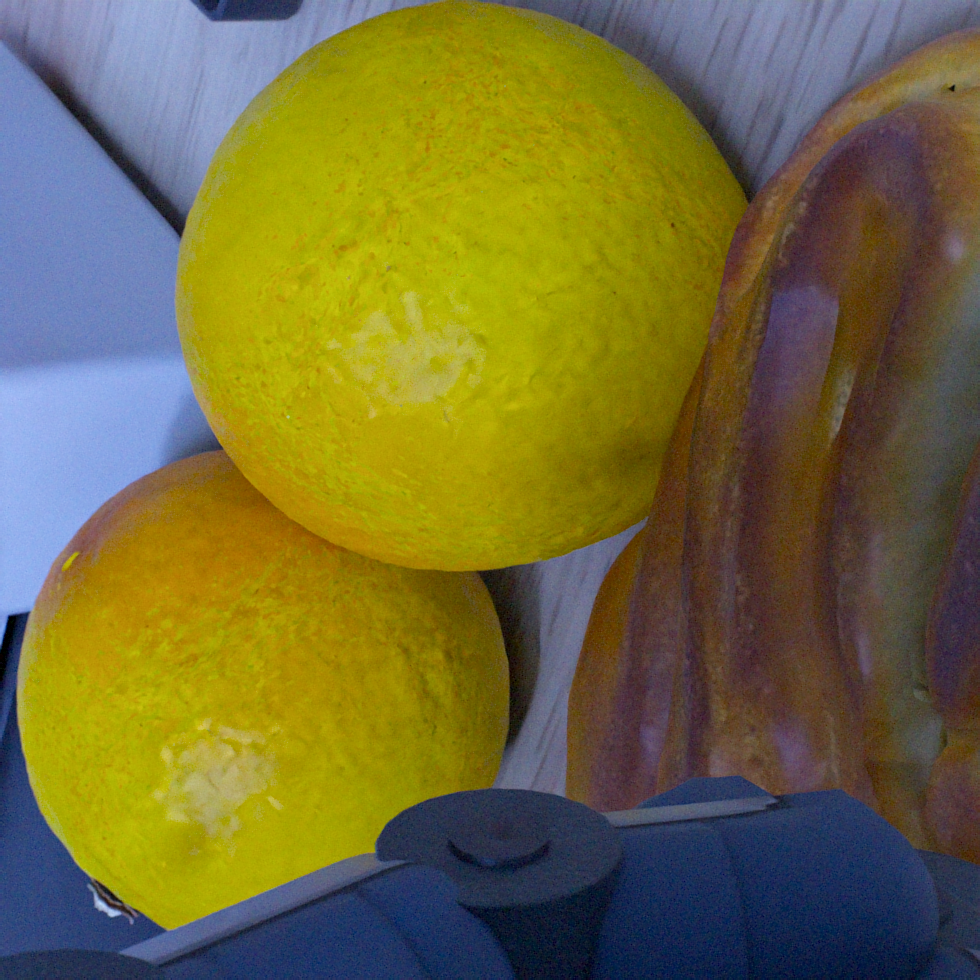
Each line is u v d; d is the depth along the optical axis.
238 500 0.321
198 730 0.307
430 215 0.260
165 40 0.409
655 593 0.264
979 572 0.217
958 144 0.224
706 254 0.273
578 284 0.262
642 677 0.265
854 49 0.283
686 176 0.274
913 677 0.237
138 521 0.323
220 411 0.279
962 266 0.222
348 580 0.314
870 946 0.125
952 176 0.223
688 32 0.305
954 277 0.223
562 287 0.261
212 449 0.388
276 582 0.311
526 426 0.264
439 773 0.320
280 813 0.308
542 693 0.350
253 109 0.282
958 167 0.223
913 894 0.127
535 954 0.121
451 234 0.260
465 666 0.322
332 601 0.311
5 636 0.403
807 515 0.243
